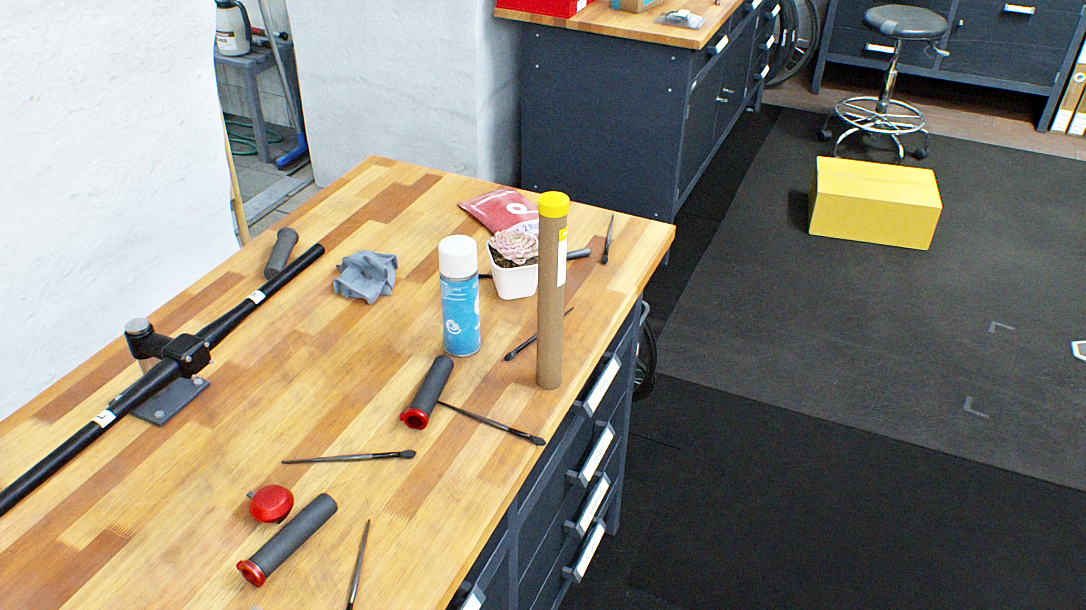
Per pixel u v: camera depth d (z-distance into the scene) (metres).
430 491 1.103
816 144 3.888
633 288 1.484
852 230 3.183
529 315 1.415
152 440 1.168
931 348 2.691
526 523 1.339
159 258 1.793
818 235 3.230
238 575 0.995
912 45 4.071
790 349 2.675
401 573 1.001
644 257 1.565
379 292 1.446
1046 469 2.278
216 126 1.818
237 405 1.228
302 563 1.010
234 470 1.127
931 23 3.345
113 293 1.694
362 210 1.687
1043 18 3.788
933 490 2.211
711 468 2.260
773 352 2.661
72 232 1.543
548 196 1.100
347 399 1.242
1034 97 4.399
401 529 1.053
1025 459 2.307
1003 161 3.780
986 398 2.504
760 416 2.425
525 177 3.098
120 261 1.692
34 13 1.305
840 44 4.206
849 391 2.519
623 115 2.798
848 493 2.198
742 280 2.982
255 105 3.468
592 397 1.397
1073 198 3.512
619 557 2.029
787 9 3.918
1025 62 3.911
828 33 4.199
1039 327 2.790
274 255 1.493
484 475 1.127
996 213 3.399
